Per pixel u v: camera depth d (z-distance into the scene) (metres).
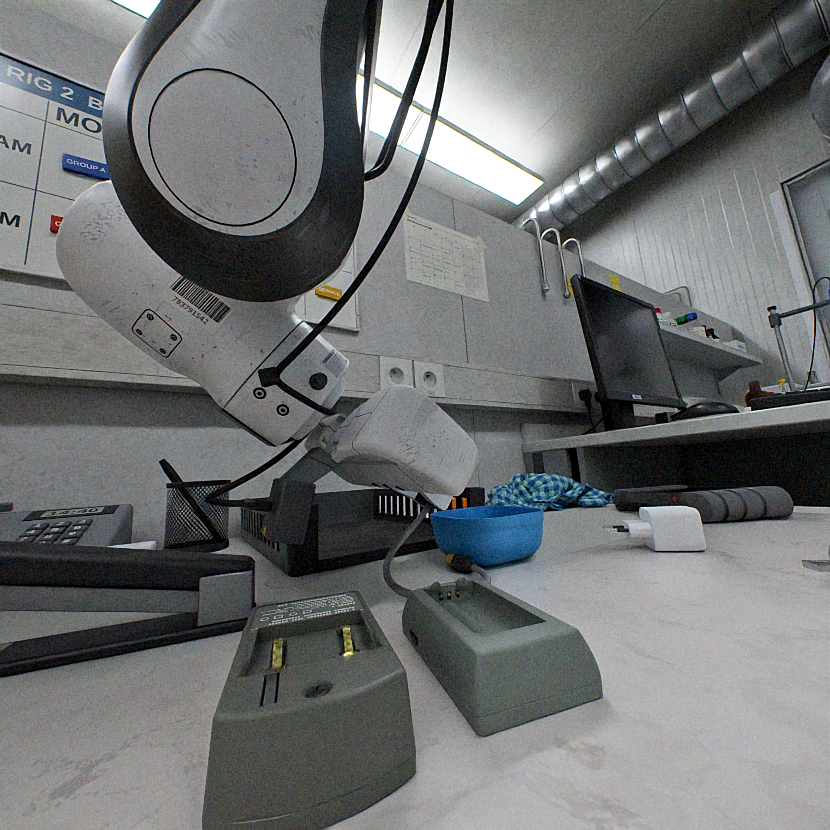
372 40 0.153
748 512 0.445
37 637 0.229
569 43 2.187
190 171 0.125
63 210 0.580
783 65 1.930
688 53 2.284
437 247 1.031
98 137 0.626
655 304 1.767
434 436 0.226
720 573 0.257
